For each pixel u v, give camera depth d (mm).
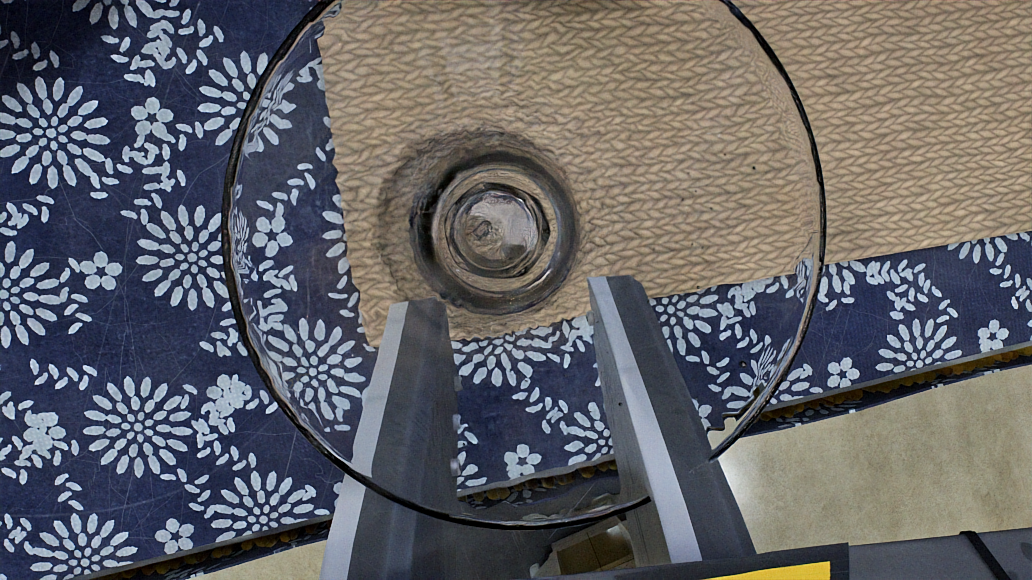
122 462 221
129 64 209
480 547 943
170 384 220
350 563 64
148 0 207
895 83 233
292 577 1091
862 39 230
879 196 237
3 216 209
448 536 88
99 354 217
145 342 218
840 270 241
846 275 242
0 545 220
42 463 219
